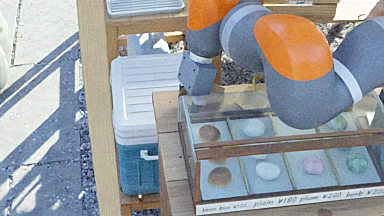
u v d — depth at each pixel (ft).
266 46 4.138
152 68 7.420
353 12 10.978
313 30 4.042
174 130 5.480
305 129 4.404
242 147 4.619
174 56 7.590
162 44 9.568
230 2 4.993
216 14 5.013
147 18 7.446
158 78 7.289
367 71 4.305
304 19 4.118
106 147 4.062
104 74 3.673
